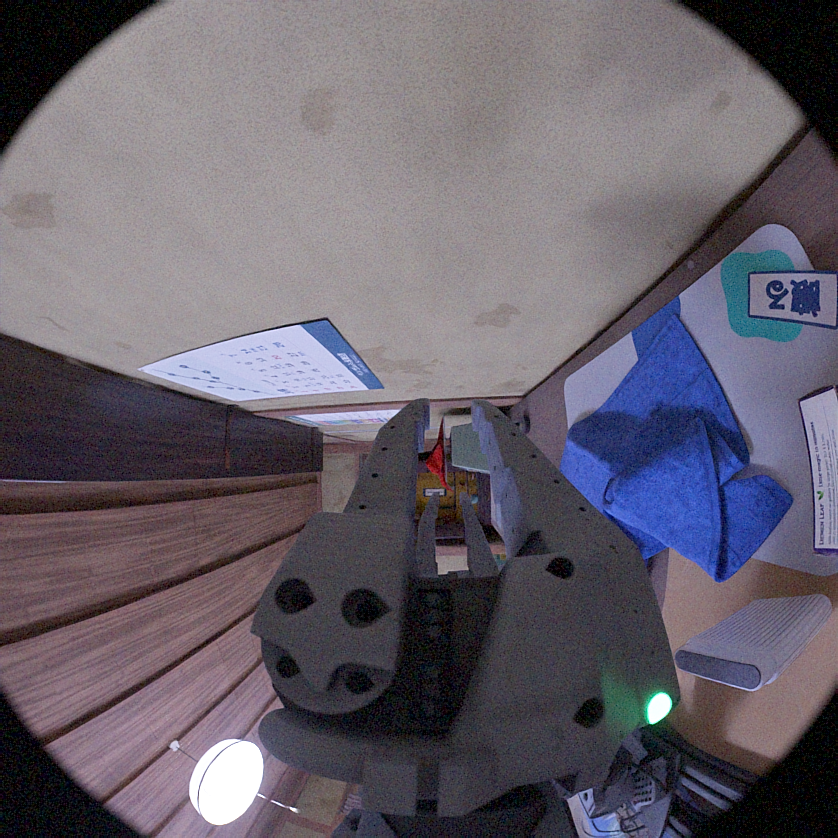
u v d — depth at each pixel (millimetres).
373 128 103
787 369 74
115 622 473
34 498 288
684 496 174
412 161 131
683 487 176
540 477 60
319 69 57
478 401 92
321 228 188
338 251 221
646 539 237
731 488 127
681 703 99
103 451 346
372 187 152
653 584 221
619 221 157
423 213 182
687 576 169
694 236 137
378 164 132
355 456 2745
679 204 113
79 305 158
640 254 190
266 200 145
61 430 239
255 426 978
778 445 86
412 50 52
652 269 206
